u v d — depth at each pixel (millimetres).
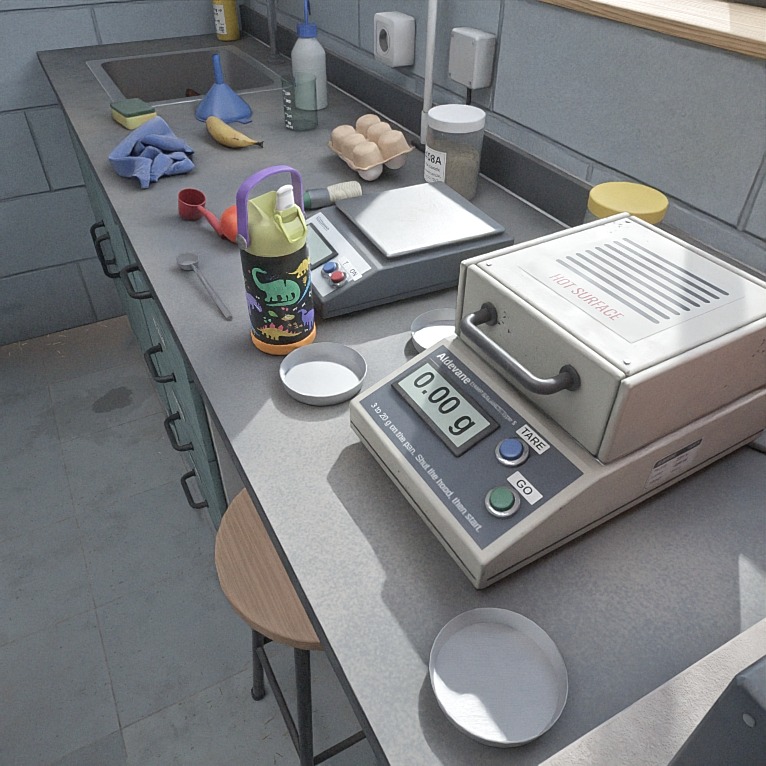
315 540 540
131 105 1336
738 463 610
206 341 756
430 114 988
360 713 441
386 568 519
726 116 731
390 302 822
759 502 574
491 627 477
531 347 517
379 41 1260
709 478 595
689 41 743
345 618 485
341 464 606
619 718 402
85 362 2178
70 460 1831
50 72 1645
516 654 461
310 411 663
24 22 1763
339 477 594
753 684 279
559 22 905
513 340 535
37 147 1949
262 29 1873
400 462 543
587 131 920
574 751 387
